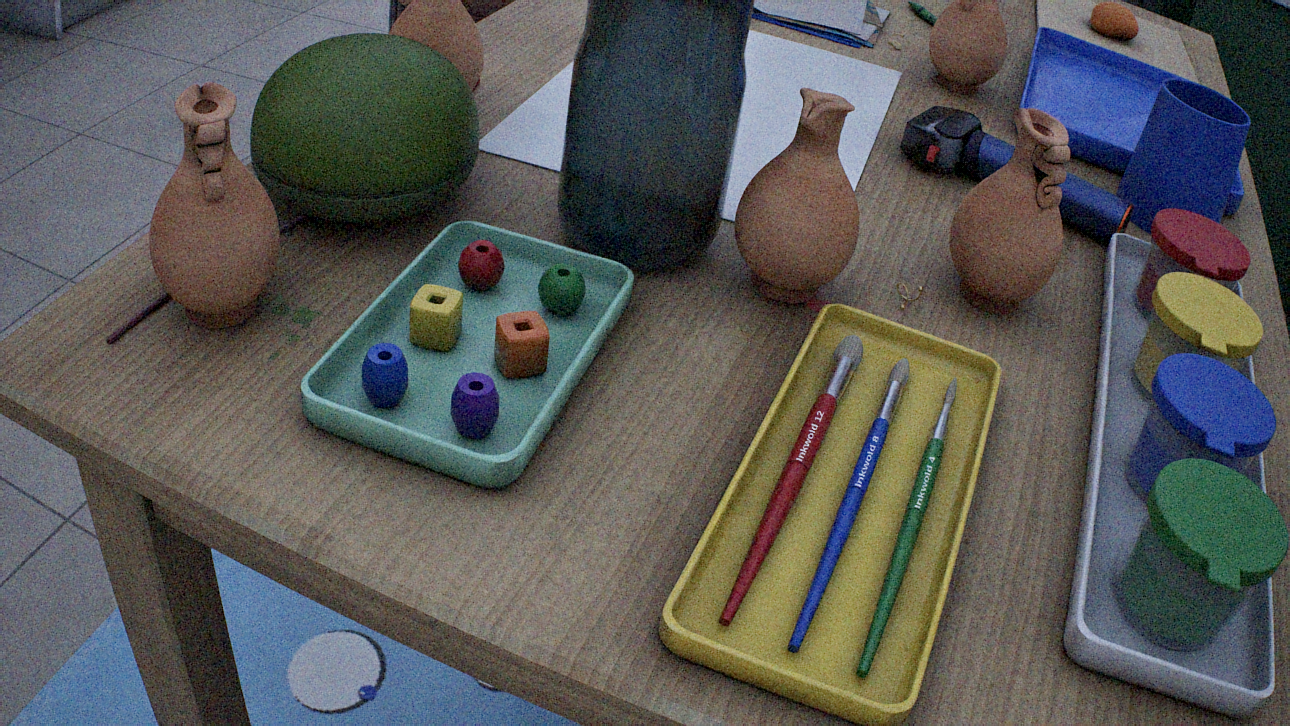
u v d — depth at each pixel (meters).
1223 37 1.307
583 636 0.375
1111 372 0.539
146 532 0.495
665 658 0.372
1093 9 1.011
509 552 0.400
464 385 0.430
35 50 1.991
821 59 0.816
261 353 0.467
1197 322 0.489
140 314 0.472
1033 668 0.385
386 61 0.519
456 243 0.540
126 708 0.917
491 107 0.679
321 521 0.398
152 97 1.856
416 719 0.970
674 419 0.470
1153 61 0.968
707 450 0.458
